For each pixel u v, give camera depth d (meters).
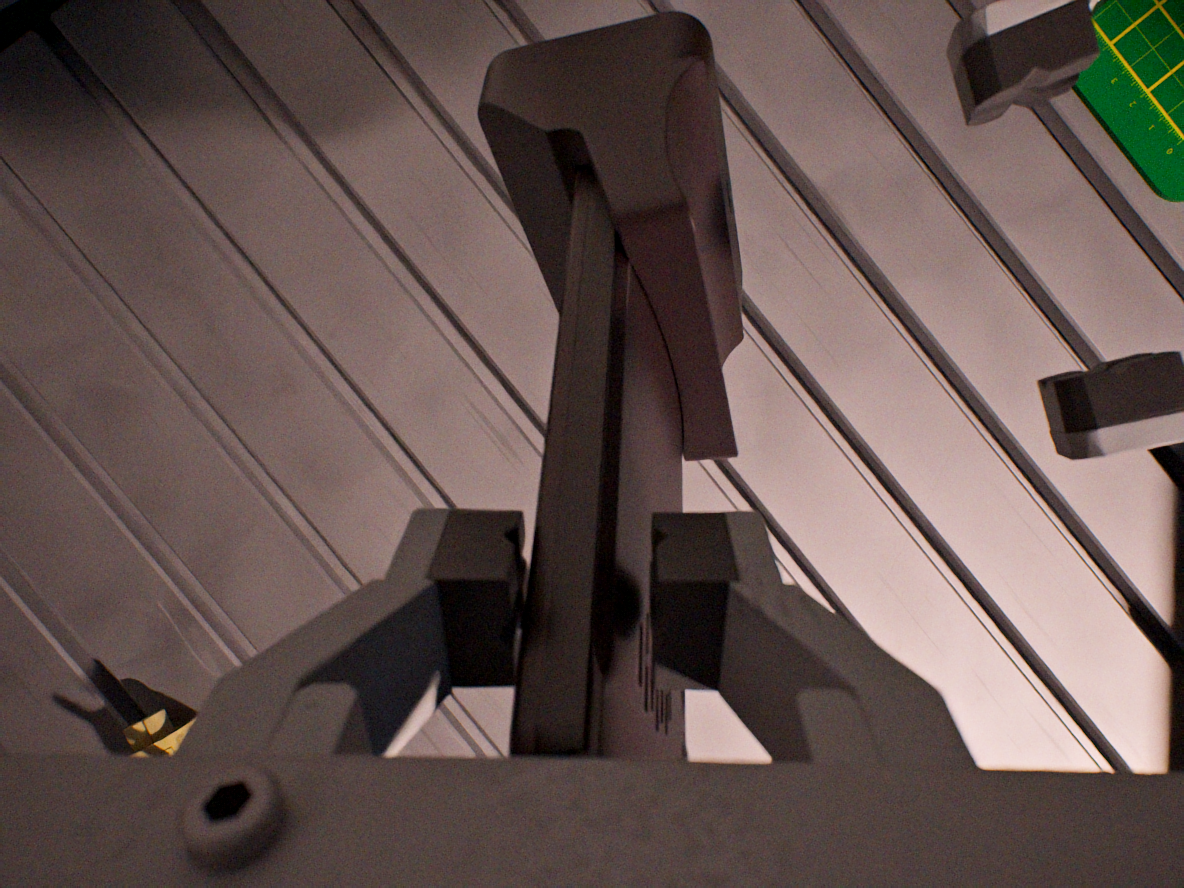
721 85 0.326
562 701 0.087
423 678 0.089
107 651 0.314
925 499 0.323
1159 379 0.123
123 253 0.313
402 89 0.328
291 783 0.053
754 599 0.083
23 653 0.313
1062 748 0.326
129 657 0.315
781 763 0.056
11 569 0.322
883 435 0.322
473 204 0.317
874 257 0.322
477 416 0.318
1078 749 0.326
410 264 0.328
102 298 0.320
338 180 0.327
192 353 0.314
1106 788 0.053
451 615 0.089
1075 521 0.328
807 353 0.321
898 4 0.321
